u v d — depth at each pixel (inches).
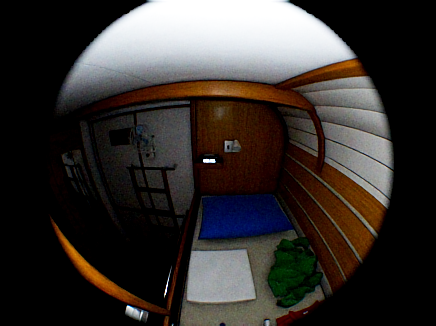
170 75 11.85
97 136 36.15
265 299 12.63
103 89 10.33
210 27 4.02
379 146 6.56
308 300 9.94
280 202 39.54
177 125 35.71
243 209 28.72
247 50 6.48
